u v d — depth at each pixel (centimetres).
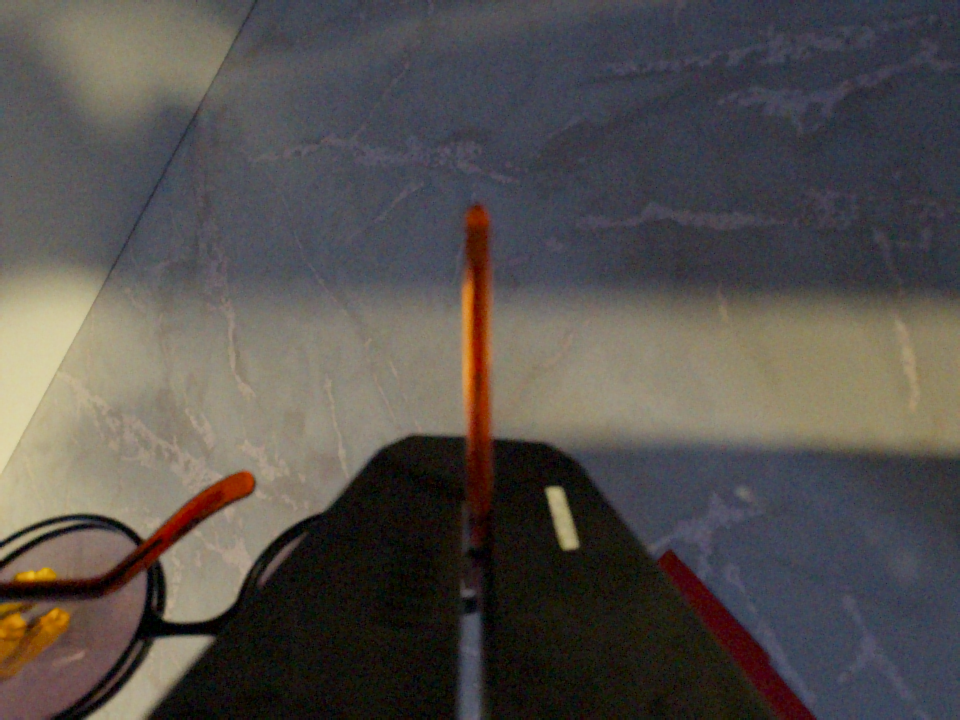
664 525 18.3
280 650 6.3
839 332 16.3
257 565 13.6
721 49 19.5
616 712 6.0
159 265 39.8
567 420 20.7
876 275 16.0
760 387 17.3
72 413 44.2
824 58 17.6
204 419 33.9
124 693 34.4
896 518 15.0
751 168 18.4
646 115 20.7
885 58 16.7
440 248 25.4
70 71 34.4
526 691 6.1
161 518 34.9
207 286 35.8
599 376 20.3
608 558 7.9
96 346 43.5
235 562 30.2
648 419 19.0
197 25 36.6
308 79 33.0
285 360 30.4
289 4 35.3
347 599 6.9
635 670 6.4
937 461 14.7
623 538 8.2
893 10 16.8
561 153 22.5
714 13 19.8
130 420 38.9
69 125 36.2
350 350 27.7
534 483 9.1
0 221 37.5
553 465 9.5
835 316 16.5
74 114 36.0
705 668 6.5
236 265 34.3
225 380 33.2
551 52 23.5
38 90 34.2
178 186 39.9
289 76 34.1
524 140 23.6
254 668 6.1
